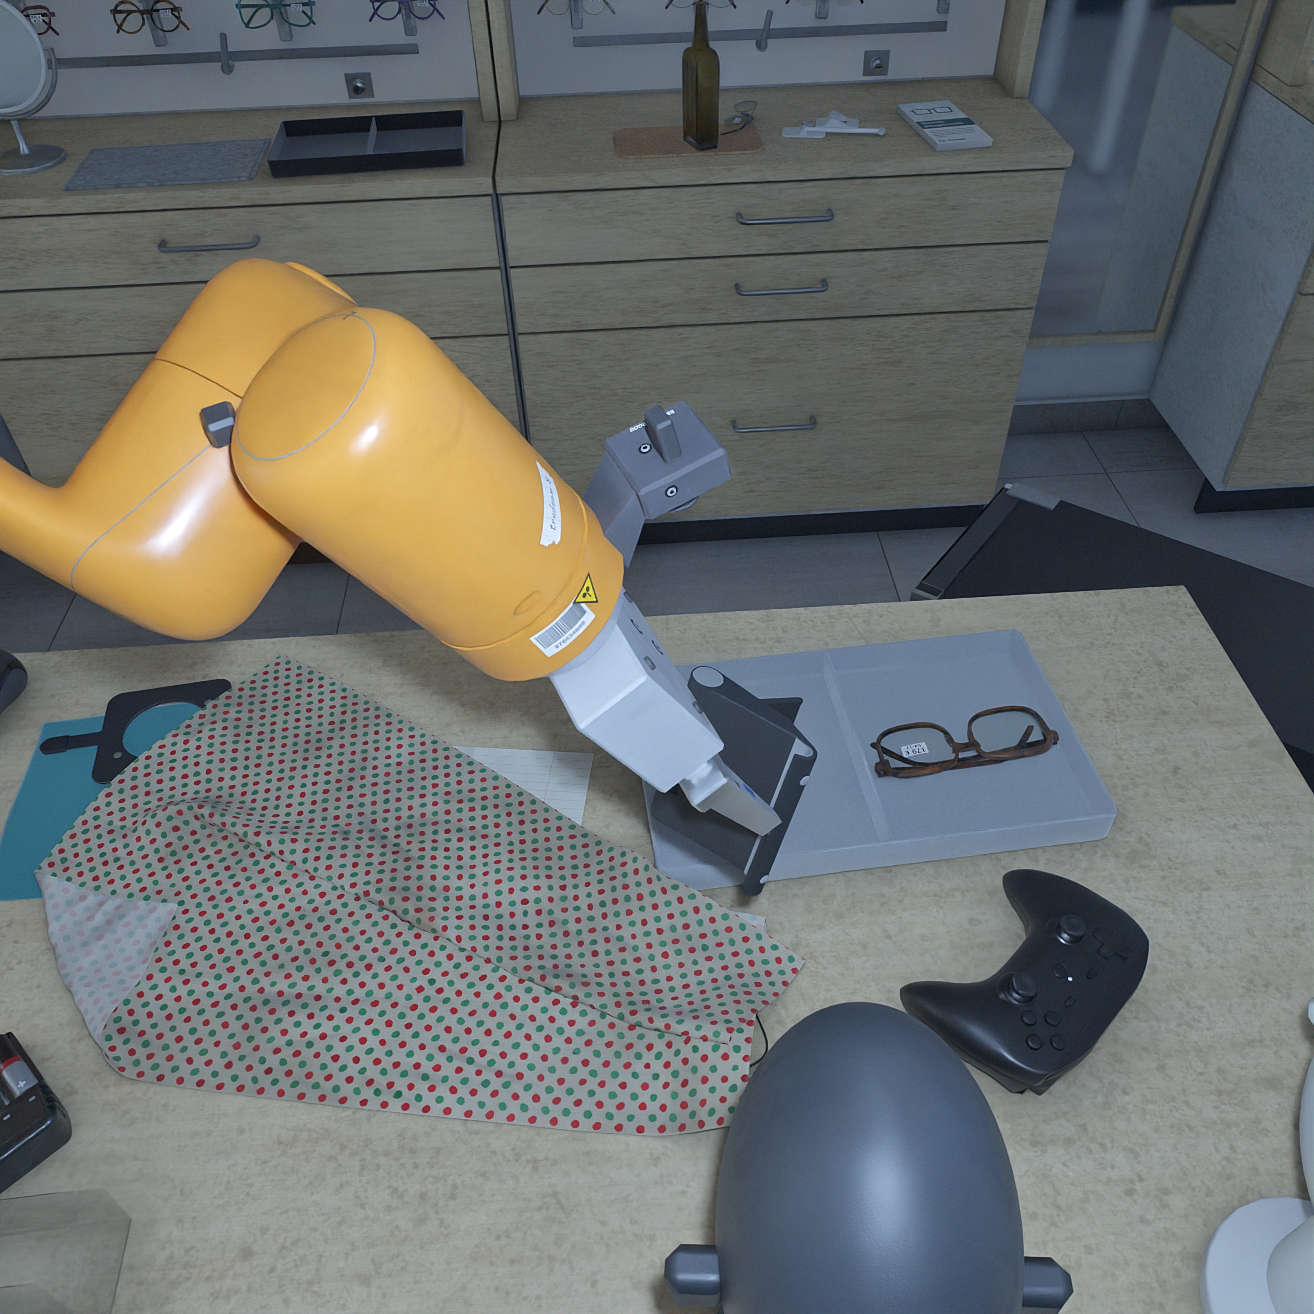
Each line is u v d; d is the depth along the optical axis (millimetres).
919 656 939
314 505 329
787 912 775
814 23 2126
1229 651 1325
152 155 1988
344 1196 644
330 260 1978
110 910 785
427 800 850
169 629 385
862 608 1002
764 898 783
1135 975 689
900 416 2275
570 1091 684
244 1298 606
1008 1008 670
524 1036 711
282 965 751
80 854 821
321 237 1949
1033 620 986
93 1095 690
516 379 2183
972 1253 364
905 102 2116
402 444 326
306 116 2132
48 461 2221
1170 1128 661
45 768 884
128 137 2070
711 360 2161
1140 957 697
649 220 1965
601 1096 682
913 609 999
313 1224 633
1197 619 982
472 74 2149
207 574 374
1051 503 1538
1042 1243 617
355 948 760
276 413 335
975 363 2202
